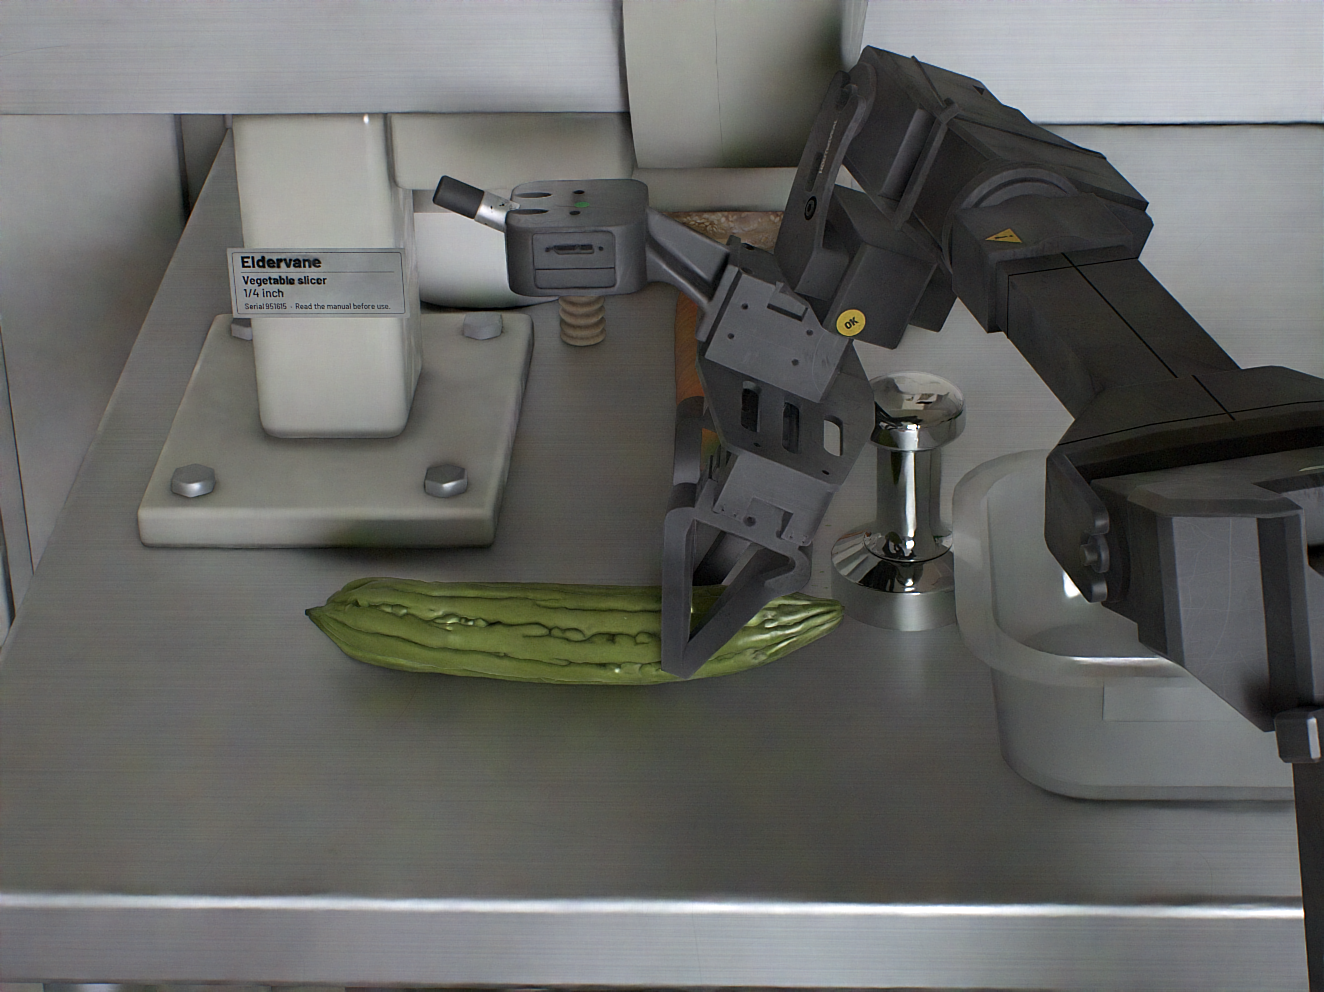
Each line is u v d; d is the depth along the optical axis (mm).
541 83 1272
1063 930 1108
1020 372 1441
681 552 1154
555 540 1324
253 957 1132
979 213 1026
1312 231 1559
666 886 1117
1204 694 1212
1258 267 1526
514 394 1399
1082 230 1012
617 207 1143
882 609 1253
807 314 1147
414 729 1206
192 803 1168
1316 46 1649
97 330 1788
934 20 1654
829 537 1320
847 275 1117
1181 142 1655
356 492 1325
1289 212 1578
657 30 1221
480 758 1188
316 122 1294
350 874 1128
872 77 1112
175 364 1470
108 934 1130
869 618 1258
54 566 1317
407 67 1272
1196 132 1665
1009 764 1176
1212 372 931
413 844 1143
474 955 1126
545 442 1396
